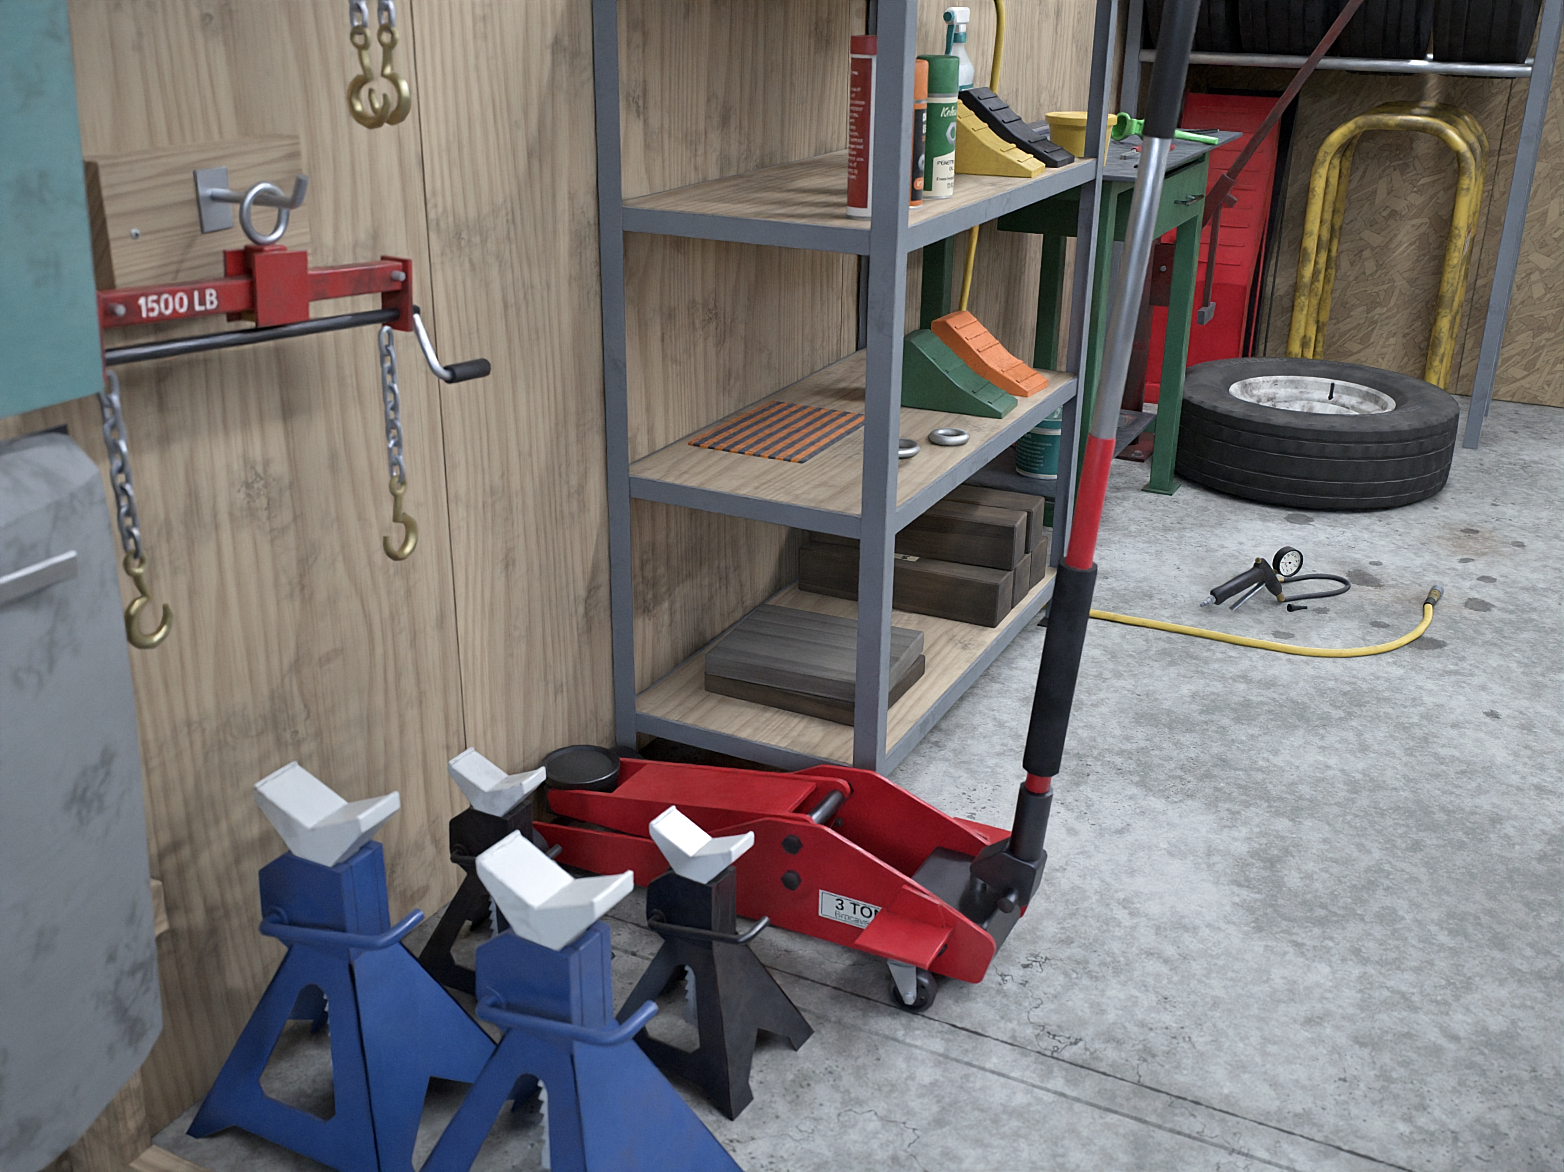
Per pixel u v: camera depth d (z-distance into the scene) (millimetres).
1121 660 2987
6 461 1180
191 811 1712
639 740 2606
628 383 2367
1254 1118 1809
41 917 1240
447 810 2147
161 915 1468
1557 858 2345
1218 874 2292
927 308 3192
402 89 1624
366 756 1967
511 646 2214
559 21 2047
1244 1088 1857
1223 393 3944
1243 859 2331
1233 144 4530
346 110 1729
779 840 2056
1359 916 2195
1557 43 4231
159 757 1656
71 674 1228
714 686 2551
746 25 2489
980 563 2860
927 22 3141
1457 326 4688
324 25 1676
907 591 2873
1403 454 3751
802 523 2228
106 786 1300
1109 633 3106
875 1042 1927
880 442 2122
